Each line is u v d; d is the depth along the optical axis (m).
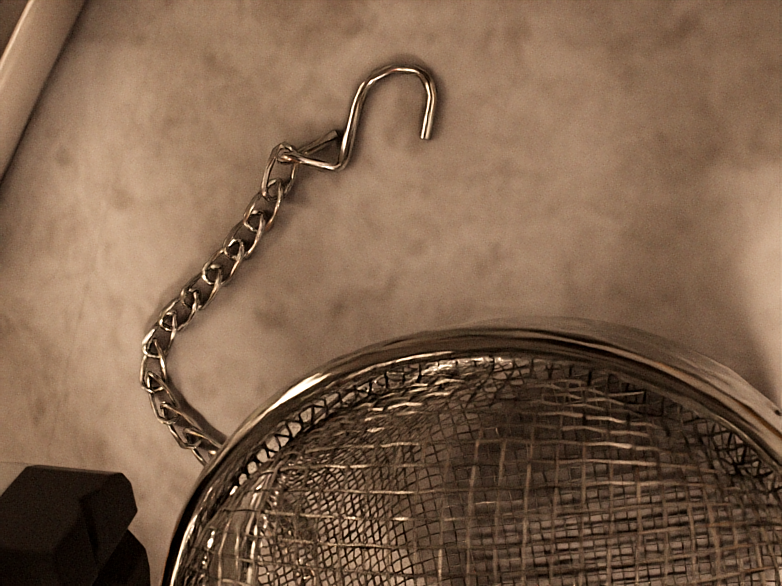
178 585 0.083
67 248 0.168
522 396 0.139
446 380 0.085
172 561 0.096
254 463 0.098
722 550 0.066
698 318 0.130
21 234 0.172
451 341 0.083
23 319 0.174
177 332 0.160
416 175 0.143
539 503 0.140
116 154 0.163
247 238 0.154
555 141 0.135
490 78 0.138
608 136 0.132
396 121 0.144
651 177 0.131
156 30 0.158
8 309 0.175
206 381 0.159
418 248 0.144
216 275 0.157
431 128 0.140
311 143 0.147
